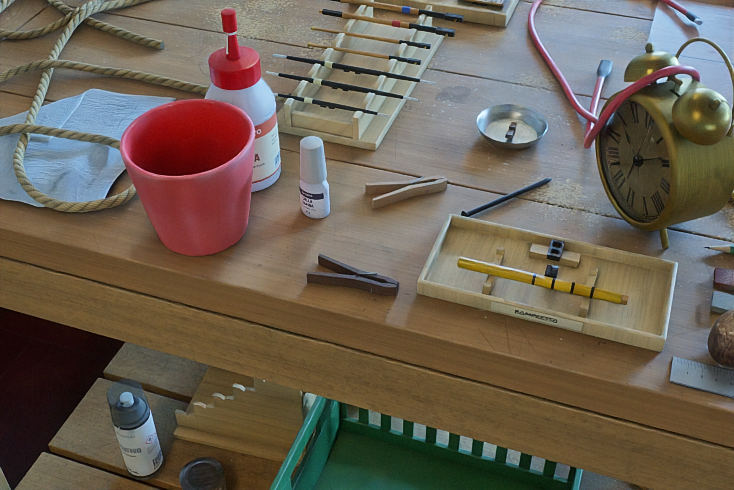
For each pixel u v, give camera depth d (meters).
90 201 0.792
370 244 0.769
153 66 0.993
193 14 1.082
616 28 1.045
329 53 0.943
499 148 0.871
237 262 0.754
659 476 0.705
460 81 0.963
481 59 0.997
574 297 0.714
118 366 1.479
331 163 0.856
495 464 1.299
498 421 0.729
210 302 0.757
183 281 0.752
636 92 0.720
